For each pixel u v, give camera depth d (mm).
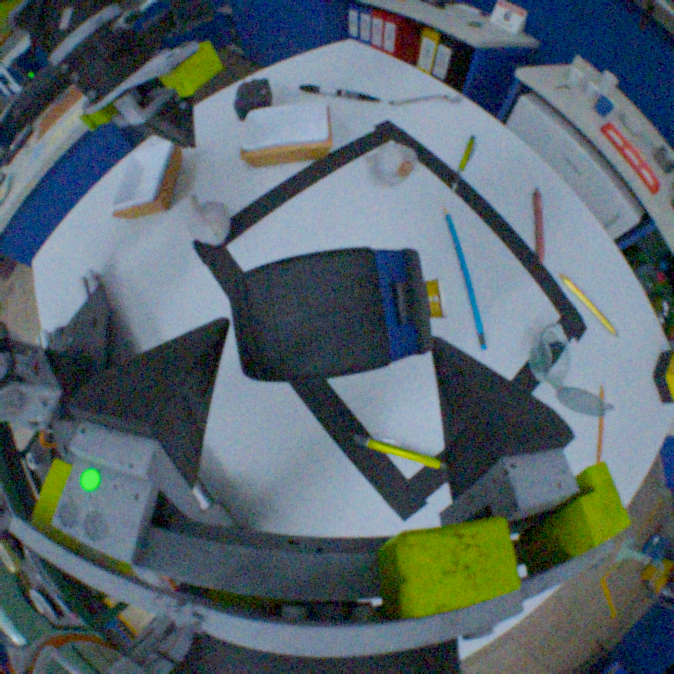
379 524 270
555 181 342
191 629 151
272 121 341
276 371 79
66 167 492
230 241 339
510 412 65
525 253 319
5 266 1378
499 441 59
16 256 530
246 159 330
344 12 779
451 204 336
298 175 353
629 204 443
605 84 374
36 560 311
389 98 382
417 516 269
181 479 61
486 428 65
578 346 293
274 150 322
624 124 412
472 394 75
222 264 333
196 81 105
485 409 68
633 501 939
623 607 661
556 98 420
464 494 69
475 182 342
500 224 328
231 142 376
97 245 357
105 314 292
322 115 319
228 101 402
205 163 370
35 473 703
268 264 77
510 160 350
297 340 75
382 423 291
